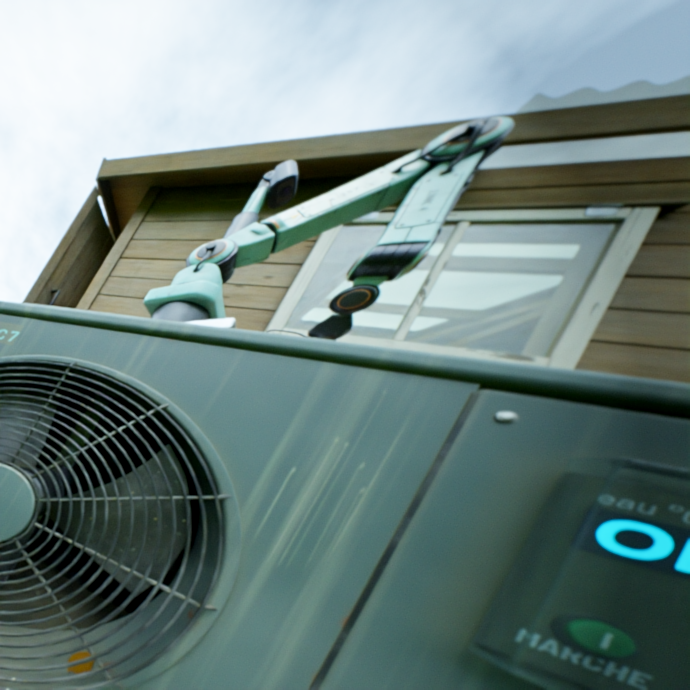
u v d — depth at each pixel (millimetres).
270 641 191
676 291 576
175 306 418
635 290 595
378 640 175
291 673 184
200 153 889
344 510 195
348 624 180
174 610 238
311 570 193
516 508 168
